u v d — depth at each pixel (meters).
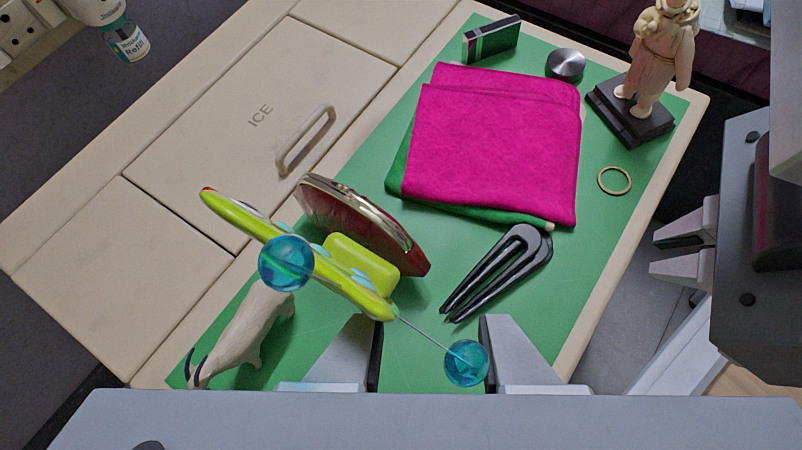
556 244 0.415
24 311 0.674
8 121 0.534
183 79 0.531
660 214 0.982
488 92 0.474
